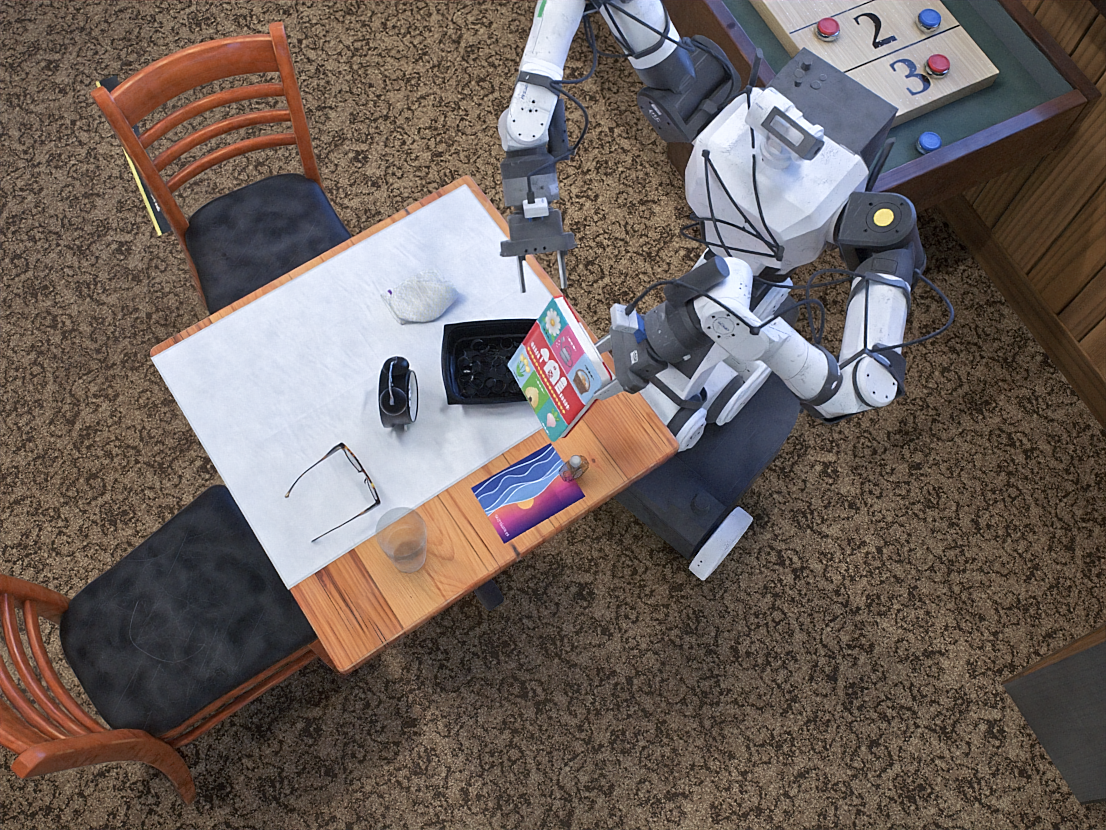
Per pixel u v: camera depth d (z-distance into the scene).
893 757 2.549
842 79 1.802
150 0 3.463
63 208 3.130
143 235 3.098
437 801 2.486
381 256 2.207
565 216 3.156
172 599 2.186
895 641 2.662
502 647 2.635
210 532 2.246
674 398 2.212
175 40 3.397
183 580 2.203
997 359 2.993
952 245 3.144
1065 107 2.367
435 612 1.919
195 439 2.843
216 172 3.194
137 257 3.068
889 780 2.527
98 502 2.765
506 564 1.954
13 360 2.926
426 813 2.475
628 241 3.126
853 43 2.469
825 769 2.534
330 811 2.473
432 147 3.248
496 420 2.062
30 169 3.184
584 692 2.595
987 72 2.442
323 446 2.032
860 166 1.746
